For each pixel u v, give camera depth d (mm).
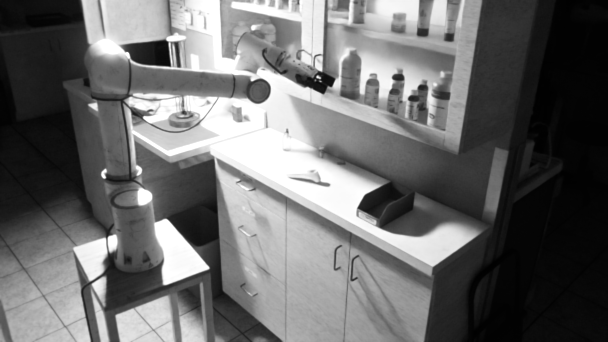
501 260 1885
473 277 1812
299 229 2038
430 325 1687
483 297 1929
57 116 5219
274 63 1601
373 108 1628
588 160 4163
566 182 3942
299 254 2085
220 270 2731
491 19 1321
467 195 1814
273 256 2234
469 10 1295
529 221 2137
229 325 2603
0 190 3810
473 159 1756
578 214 3677
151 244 1568
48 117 5188
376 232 1719
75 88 3059
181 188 2847
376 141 2060
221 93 1504
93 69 1382
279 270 2230
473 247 1724
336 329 2041
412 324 1716
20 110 4979
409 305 1702
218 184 2413
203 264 1598
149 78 1387
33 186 3877
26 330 2542
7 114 4948
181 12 2859
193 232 2946
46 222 3431
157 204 2772
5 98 4882
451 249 1639
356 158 2169
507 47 1431
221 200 2434
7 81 4904
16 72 4848
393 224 1767
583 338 2575
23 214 3515
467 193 1812
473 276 1809
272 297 2336
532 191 2046
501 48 1408
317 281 2046
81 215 3520
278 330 2379
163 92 1428
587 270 3083
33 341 2479
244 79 1532
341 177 2080
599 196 3929
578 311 2754
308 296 2121
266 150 2305
